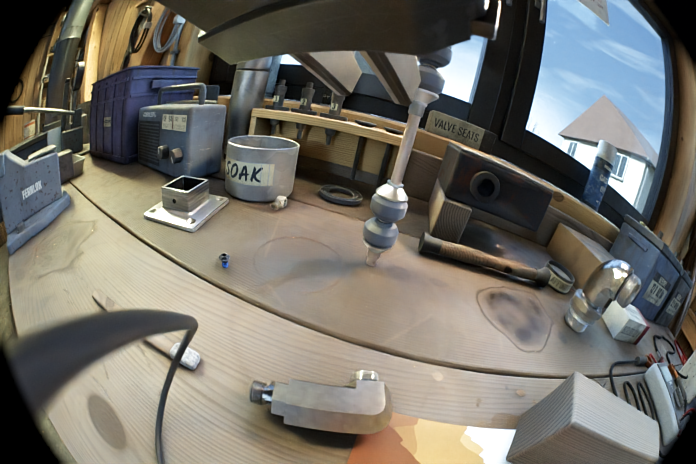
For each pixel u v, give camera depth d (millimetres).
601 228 433
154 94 332
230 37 59
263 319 162
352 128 379
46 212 112
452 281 264
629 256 323
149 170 336
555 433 65
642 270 267
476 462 89
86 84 558
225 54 72
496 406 128
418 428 112
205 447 71
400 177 209
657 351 151
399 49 51
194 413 85
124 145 314
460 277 275
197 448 68
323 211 342
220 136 352
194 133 293
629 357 165
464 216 325
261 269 208
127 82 247
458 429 112
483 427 113
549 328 216
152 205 243
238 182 301
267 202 327
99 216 183
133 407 66
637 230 303
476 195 309
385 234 224
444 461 91
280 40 59
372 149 450
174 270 171
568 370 158
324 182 453
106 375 69
